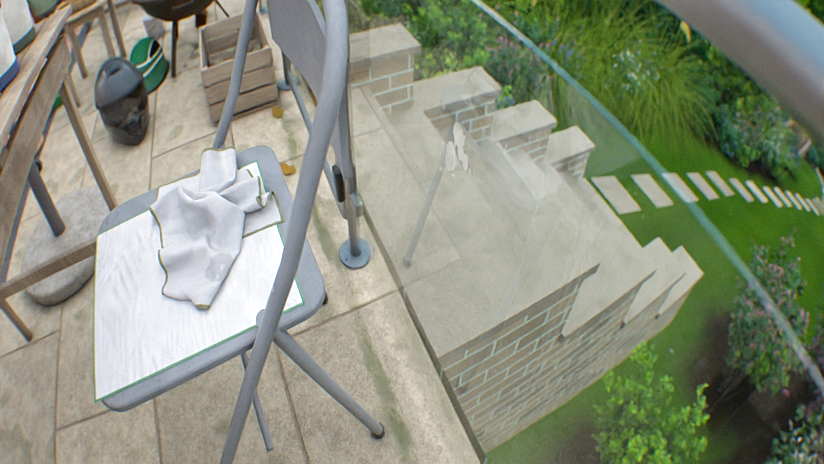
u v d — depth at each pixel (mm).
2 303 826
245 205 643
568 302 1376
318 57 476
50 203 1062
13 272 1104
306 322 1087
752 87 6111
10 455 728
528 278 1229
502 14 4757
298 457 873
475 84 2539
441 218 1565
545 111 3031
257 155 754
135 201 677
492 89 2513
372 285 1166
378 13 3981
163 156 1491
